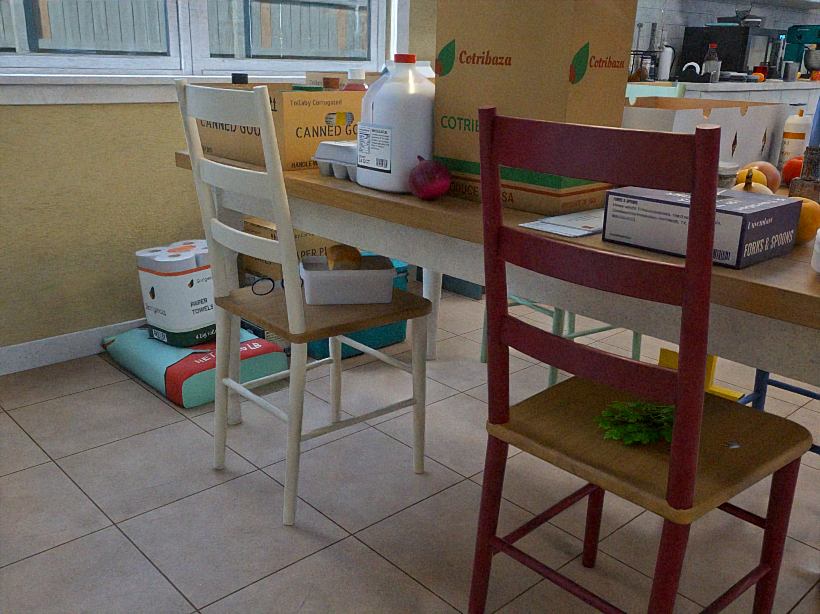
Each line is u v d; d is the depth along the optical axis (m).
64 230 2.533
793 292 0.932
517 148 1.029
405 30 3.266
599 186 1.379
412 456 2.073
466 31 1.376
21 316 2.510
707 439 1.224
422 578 1.593
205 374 2.323
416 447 1.968
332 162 1.641
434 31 3.396
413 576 1.598
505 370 1.221
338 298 1.818
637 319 1.160
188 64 2.731
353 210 1.518
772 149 1.768
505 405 1.244
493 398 1.239
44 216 2.480
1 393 2.375
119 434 2.145
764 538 1.330
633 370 1.015
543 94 1.284
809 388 2.589
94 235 2.604
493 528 1.312
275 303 1.817
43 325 2.564
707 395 1.385
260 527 1.746
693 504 1.044
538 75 1.283
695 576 1.627
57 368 2.568
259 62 2.925
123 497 1.848
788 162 1.674
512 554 1.279
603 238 1.158
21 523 1.738
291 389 1.672
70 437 2.122
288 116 1.705
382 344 2.811
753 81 4.232
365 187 1.561
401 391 2.469
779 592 1.587
